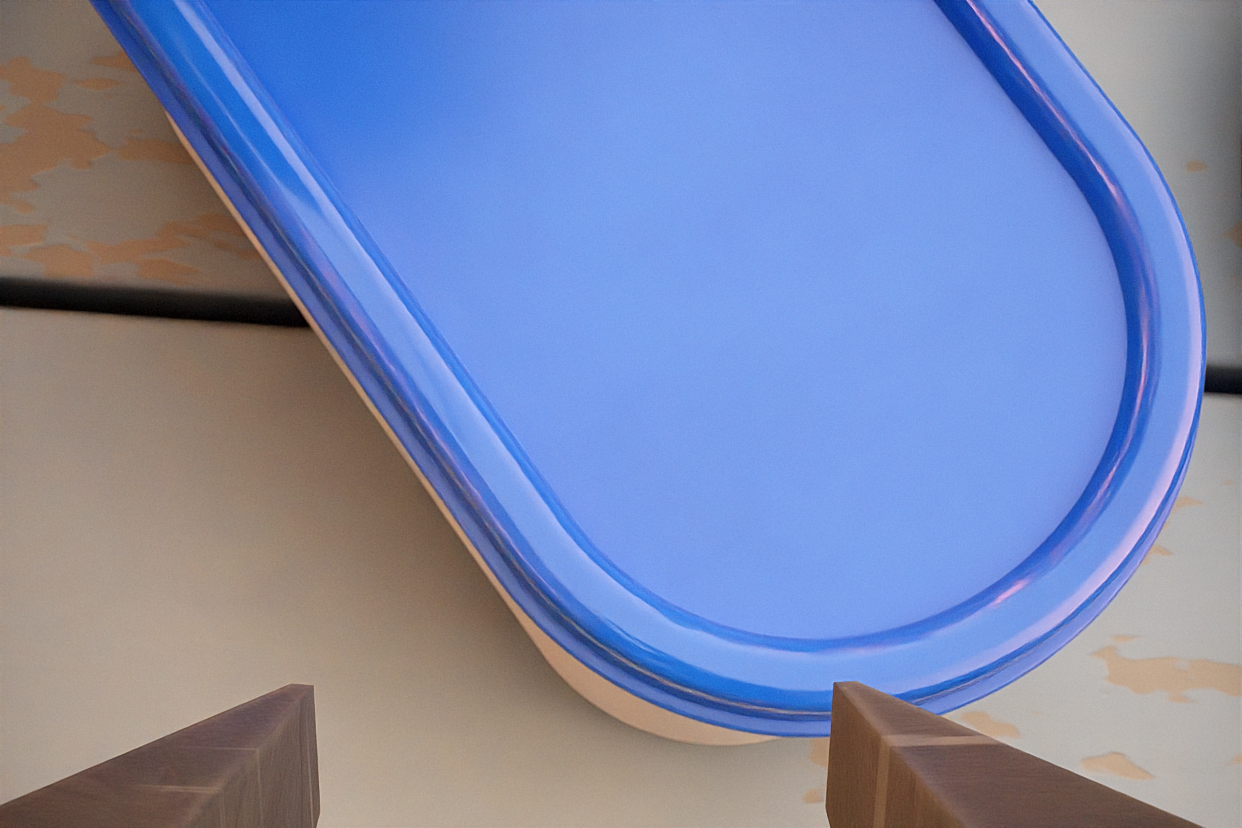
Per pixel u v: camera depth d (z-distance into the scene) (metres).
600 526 0.249
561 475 0.250
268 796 0.131
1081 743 0.365
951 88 0.262
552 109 0.259
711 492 0.250
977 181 0.260
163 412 0.370
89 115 0.380
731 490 0.250
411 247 0.255
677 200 0.258
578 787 0.359
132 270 0.375
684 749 0.362
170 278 0.375
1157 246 0.255
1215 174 0.388
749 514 0.250
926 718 0.133
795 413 0.253
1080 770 0.364
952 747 0.127
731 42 0.262
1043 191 0.260
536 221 0.256
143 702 0.359
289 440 0.370
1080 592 0.245
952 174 0.260
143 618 0.362
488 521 0.245
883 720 0.133
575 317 0.254
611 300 0.255
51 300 0.384
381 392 0.255
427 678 0.362
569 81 0.260
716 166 0.259
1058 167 0.261
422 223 0.256
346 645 0.363
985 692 0.251
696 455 0.251
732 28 0.263
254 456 0.369
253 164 0.252
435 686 0.362
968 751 0.126
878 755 0.131
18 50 0.382
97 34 0.384
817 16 0.264
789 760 0.362
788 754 0.362
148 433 0.369
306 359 0.373
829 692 0.242
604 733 0.361
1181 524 0.374
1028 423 0.254
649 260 0.256
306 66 0.259
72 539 0.364
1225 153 0.389
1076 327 0.257
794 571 0.249
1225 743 0.366
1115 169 0.257
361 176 0.256
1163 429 0.250
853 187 0.259
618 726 0.362
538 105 0.259
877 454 0.252
